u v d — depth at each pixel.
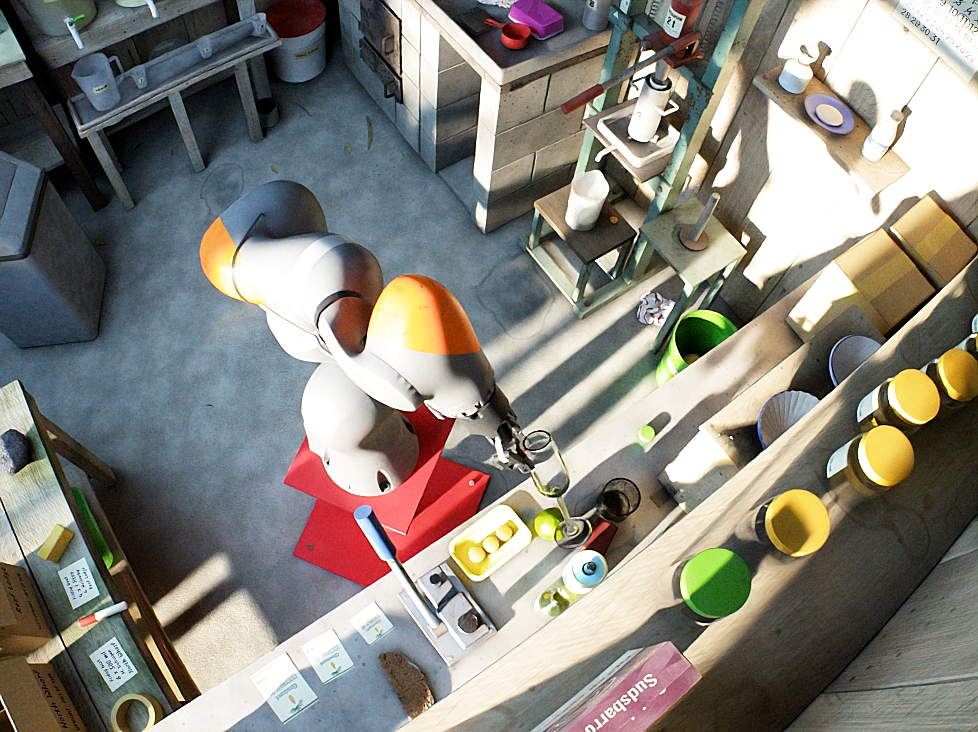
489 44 2.276
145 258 2.598
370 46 2.851
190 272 2.612
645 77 2.163
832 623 0.800
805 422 0.914
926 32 1.627
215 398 2.418
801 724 0.714
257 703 1.262
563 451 2.592
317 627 1.361
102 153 2.356
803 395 1.379
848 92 1.952
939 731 0.477
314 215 1.121
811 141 2.172
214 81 2.812
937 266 1.727
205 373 2.450
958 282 1.084
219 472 2.306
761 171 2.427
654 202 2.466
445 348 0.893
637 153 2.350
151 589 2.075
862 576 0.833
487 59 2.169
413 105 2.826
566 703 0.707
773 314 1.918
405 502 1.691
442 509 2.404
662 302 2.932
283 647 1.327
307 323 1.185
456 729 0.677
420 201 2.955
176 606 2.072
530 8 2.311
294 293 0.971
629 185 3.104
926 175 1.885
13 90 2.385
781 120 2.226
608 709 0.572
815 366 1.453
